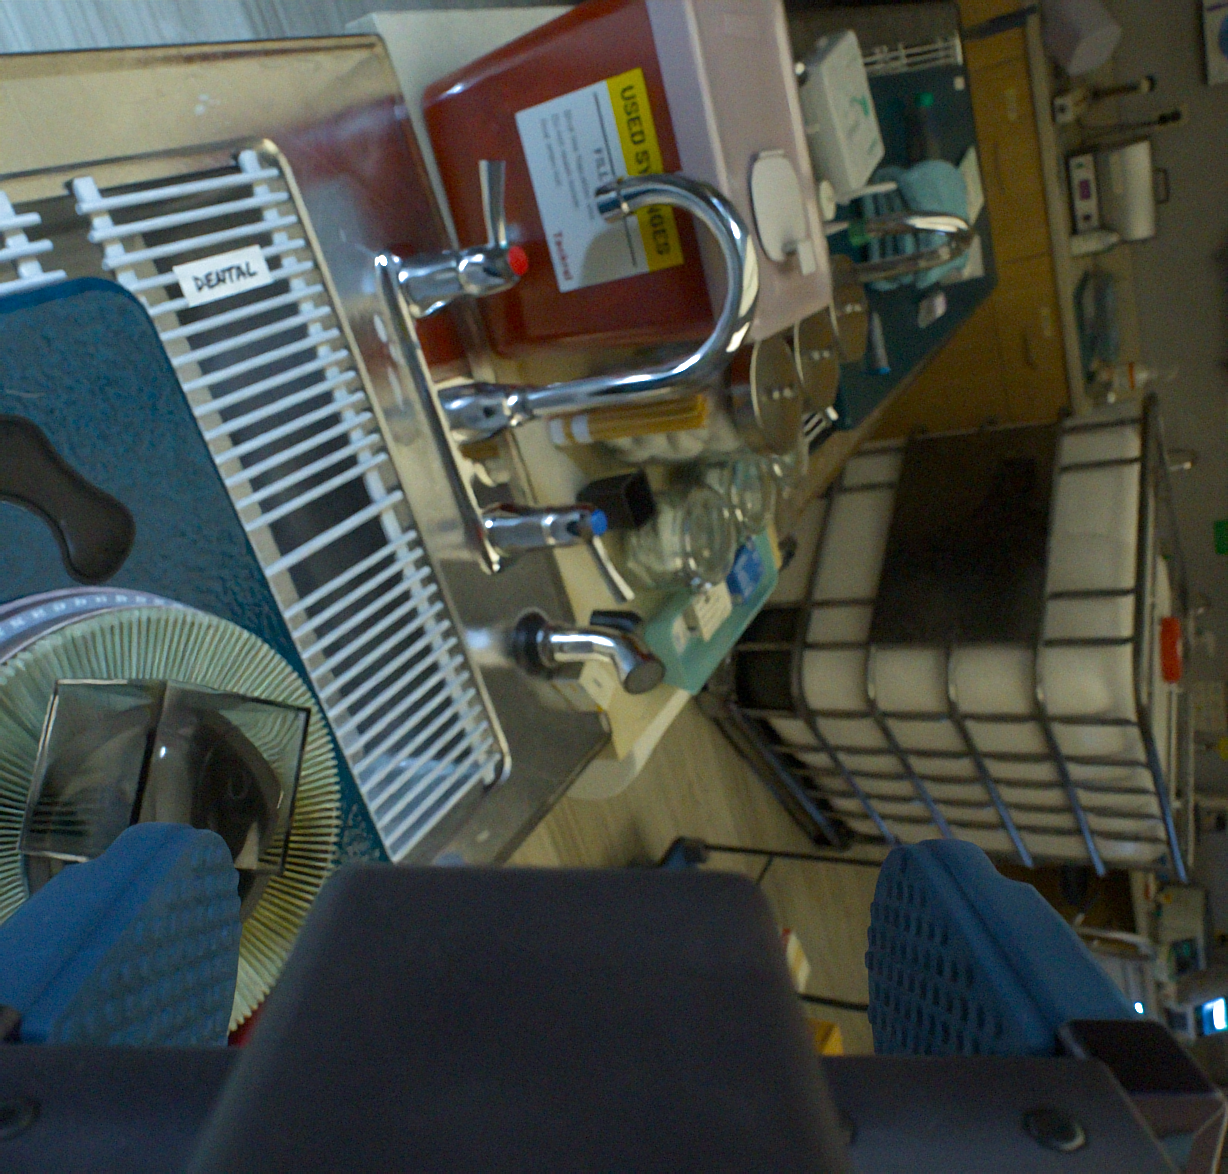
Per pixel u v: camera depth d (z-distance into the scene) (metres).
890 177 1.550
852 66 1.427
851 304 1.094
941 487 2.984
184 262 0.766
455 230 0.842
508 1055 0.055
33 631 0.476
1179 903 4.771
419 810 0.783
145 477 0.571
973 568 2.770
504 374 0.888
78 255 0.731
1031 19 3.156
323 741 0.593
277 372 0.774
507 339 0.852
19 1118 0.077
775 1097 0.052
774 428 0.921
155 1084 0.081
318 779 0.602
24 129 0.552
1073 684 2.528
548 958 0.063
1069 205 3.501
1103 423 2.870
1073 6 3.066
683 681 1.050
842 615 2.924
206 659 0.538
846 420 1.523
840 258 1.082
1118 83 3.665
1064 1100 0.084
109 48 0.593
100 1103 0.079
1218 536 4.194
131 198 0.605
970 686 2.658
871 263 1.200
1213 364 3.924
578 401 0.756
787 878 3.563
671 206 0.730
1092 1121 0.081
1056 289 3.488
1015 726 2.700
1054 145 3.298
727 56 0.725
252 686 0.561
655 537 0.990
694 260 0.737
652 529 0.993
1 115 0.542
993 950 0.116
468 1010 0.058
